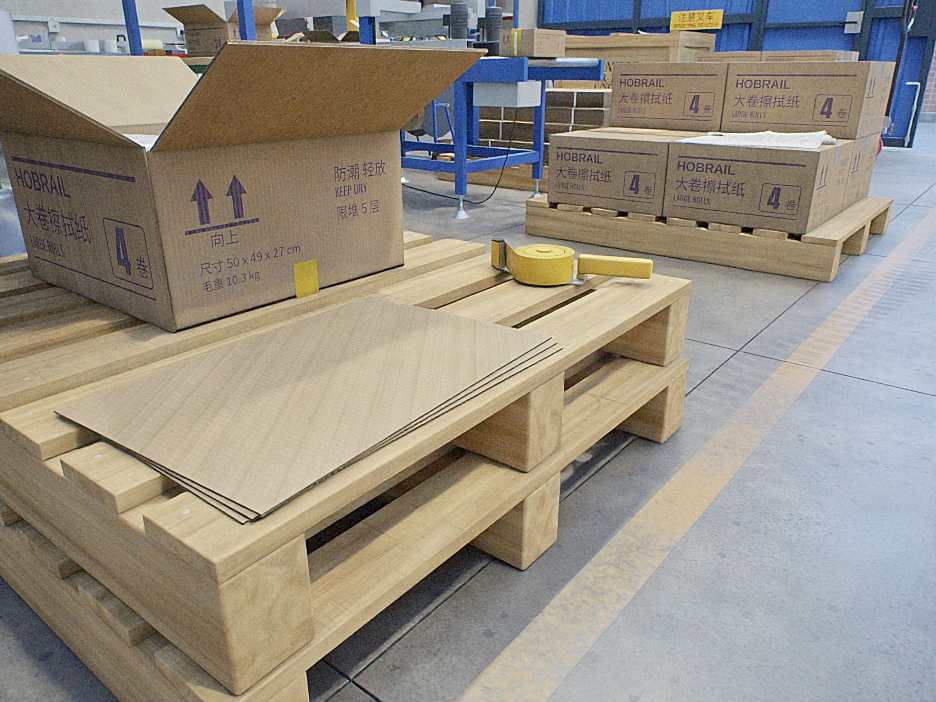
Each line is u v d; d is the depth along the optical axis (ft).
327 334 3.273
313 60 2.911
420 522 2.747
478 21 11.359
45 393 2.854
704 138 8.396
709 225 8.118
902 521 3.537
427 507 2.841
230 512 1.986
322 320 3.456
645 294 3.947
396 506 2.848
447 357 3.001
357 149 3.971
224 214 3.407
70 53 19.440
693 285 7.424
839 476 3.930
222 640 1.913
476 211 11.337
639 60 19.958
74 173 3.522
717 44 21.793
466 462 3.167
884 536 3.423
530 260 4.023
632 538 3.410
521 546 3.138
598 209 8.950
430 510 2.821
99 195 3.422
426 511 2.815
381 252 4.312
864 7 19.050
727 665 2.682
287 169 3.633
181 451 2.269
